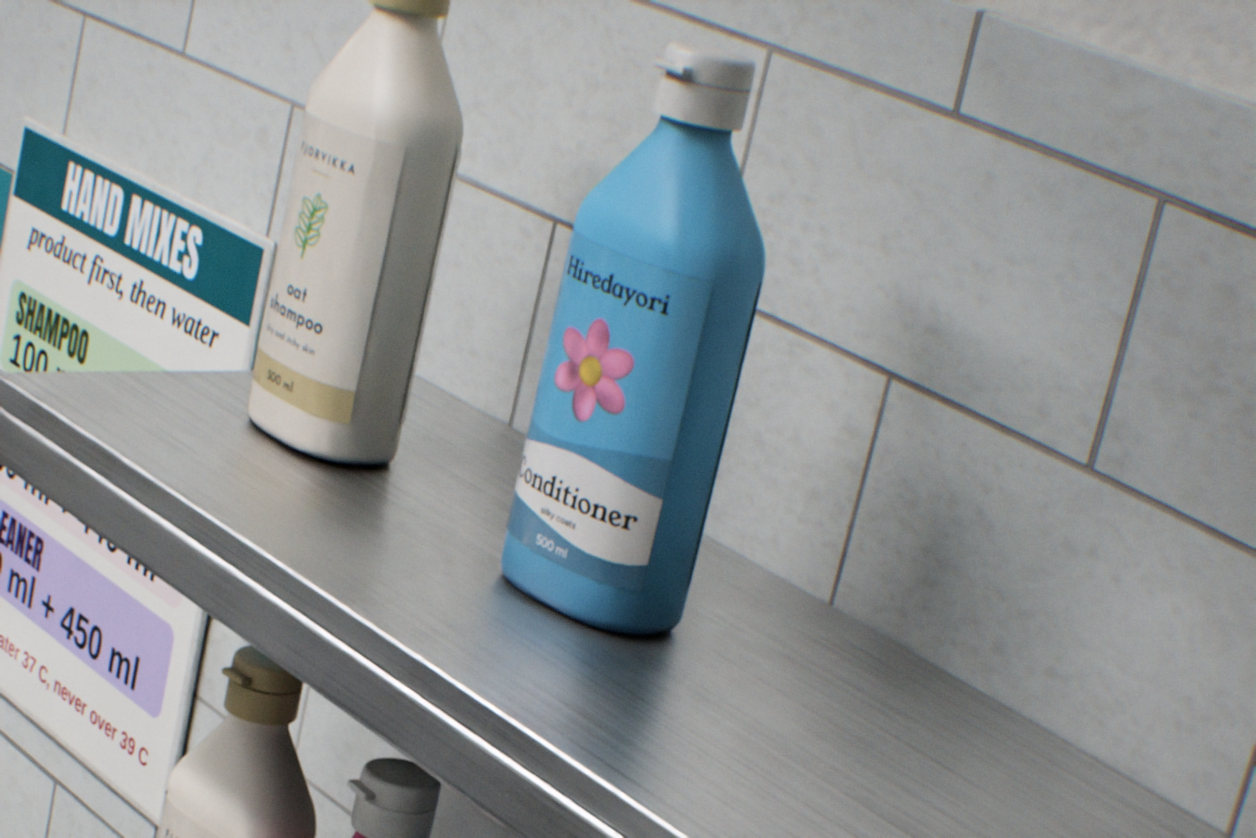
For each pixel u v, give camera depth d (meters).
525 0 1.174
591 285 0.953
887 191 1.021
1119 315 0.940
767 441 1.083
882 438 1.035
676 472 0.952
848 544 1.053
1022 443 0.981
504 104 1.191
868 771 0.904
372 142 1.049
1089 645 0.964
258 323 1.340
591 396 0.958
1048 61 0.953
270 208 1.334
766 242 1.074
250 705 1.168
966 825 0.877
